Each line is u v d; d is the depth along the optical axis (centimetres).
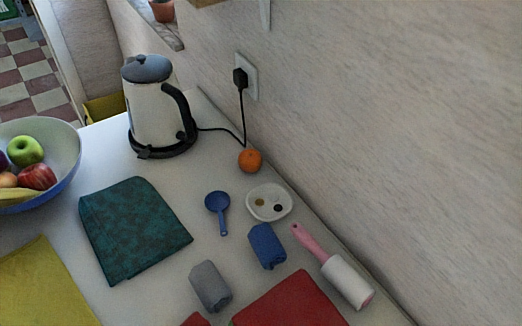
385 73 55.1
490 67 42.1
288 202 92.8
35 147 93.9
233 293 78.6
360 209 74.9
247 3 78.2
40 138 99.8
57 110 251.7
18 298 76.2
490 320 58.1
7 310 74.4
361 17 54.5
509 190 46.4
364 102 61.2
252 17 78.8
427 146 54.2
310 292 73.9
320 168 81.1
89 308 74.7
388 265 75.1
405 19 48.6
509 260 50.6
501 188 47.2
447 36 44.8
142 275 80.7
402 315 76.5
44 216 89.7
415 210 61.9
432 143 53.2
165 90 90.1
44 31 174.8
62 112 250.5
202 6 57.0
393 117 57.3
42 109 252.0
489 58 41.7
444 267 61.8
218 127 111.6
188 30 110.9
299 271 76.6
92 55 194.6
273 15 72.3
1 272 79.7
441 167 53.7
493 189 48.2
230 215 91.2
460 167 51.0
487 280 55.3
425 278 67.1
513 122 42.5
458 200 53.7
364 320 75.7
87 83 202.1
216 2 58.0
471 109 46.1
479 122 46.0
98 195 91.4
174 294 78.2
